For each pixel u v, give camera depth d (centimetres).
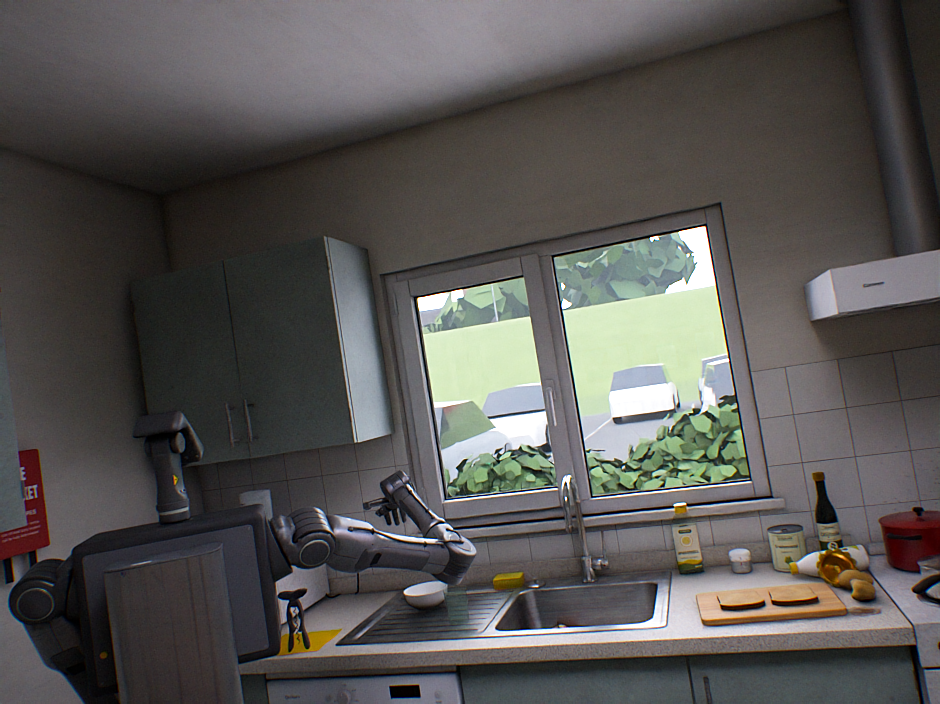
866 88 210.1
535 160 251.3
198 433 251.1
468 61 218.6
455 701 196.0
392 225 266.5
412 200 264.3
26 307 226.8
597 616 230.2
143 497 260.0
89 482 238.6
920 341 217.3
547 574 247.6
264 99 222.6
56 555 222.4
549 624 234.5
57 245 242.1
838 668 170.6
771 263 229.3
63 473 229.6
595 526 244.6
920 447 217.0
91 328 250.1
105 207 265.7
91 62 185.6
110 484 246.8
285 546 156.1
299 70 207.5
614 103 243.6
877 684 168.2
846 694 170.1
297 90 220.0
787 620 177.7
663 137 239.0
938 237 200.9
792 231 227.6
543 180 250.4
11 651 203.7
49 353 232.1
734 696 177.1
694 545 226.9
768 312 229.5
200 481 289.6
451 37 202.2
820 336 225.1
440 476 264.9
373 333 261.6
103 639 141.1
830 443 224.0
